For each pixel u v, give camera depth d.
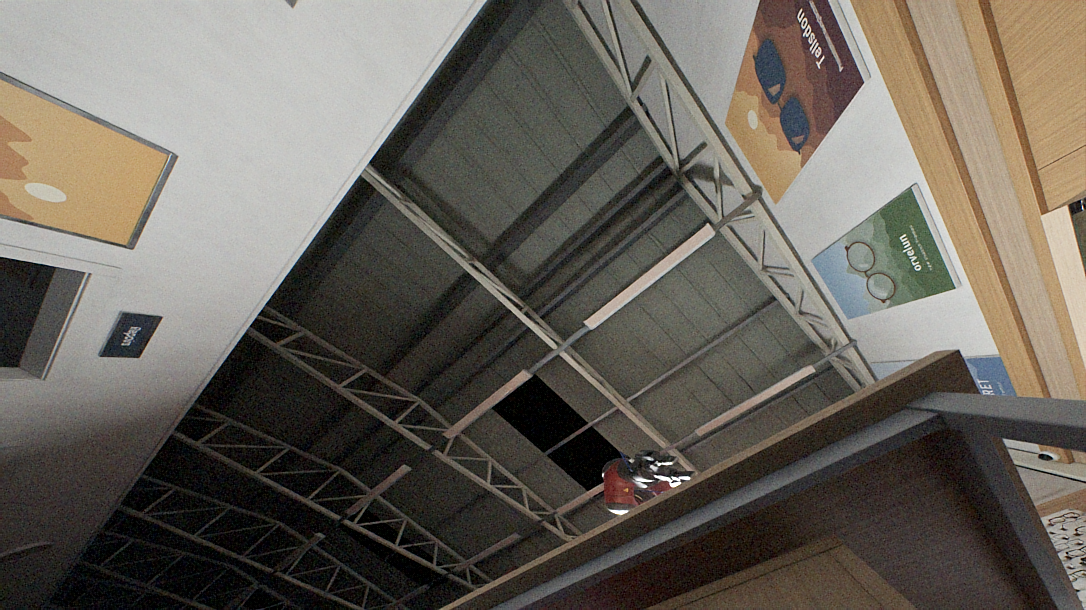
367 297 3.626
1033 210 1.286
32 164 1.056
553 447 4.339
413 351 4.043
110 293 1.485
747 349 3.713
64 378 1.693
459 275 3.557
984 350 2.014
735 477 0.337
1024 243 1.406
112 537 5.525
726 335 3.536
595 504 4.799
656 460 0.586
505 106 2.778
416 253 3.401
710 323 3.655
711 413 4.054
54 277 1.391
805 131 1.784
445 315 3.757
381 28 1.254
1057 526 1.782
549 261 3.537
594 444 4.404
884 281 2.168
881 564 0.402
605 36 2.476
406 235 3.298
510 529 5.199
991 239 1.487
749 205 2.480
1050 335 1.617
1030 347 1.734
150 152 1.182
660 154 2.943
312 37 1.172
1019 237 1.404
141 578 6.461
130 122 1.102
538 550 5.276
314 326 3.775
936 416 0.257
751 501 0.307
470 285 3.519
